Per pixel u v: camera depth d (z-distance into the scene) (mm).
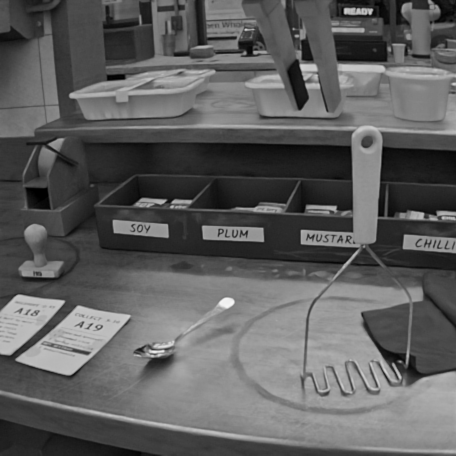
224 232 827
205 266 821
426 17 2807
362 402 525
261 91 965
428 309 656
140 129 990
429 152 1028
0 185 1259
